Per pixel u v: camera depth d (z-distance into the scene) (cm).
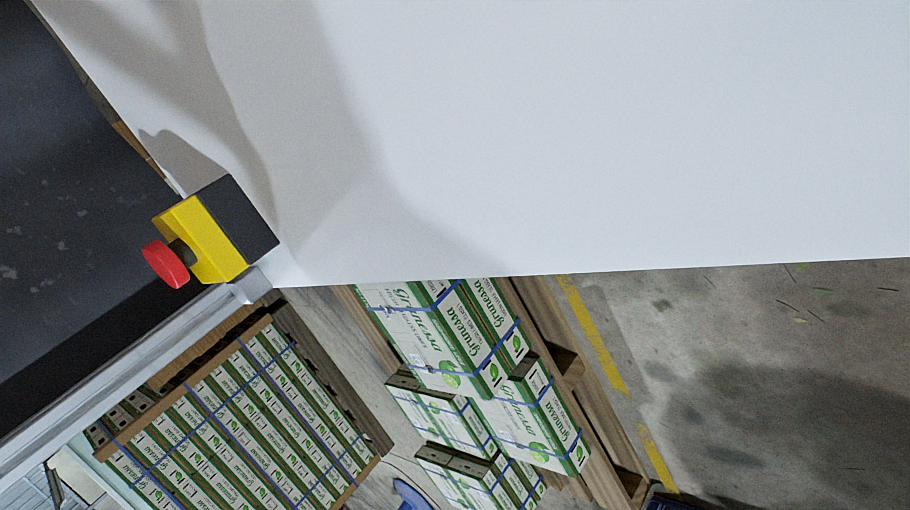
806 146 15.6
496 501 189.8
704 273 121.7
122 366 46.5
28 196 48.0
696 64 16.1
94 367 49.2
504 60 20.2
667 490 185.2
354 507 597.5
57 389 47.3
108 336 49.8
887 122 14.1
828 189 15.9
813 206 16.5
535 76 19.8
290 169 35.8
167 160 49.3
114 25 39.0
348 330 280.4
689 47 15.9
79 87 50.8
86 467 330.0
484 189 25.2
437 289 133.4
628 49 17.1
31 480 1226.4
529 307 166.7
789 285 110.6
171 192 53.3
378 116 26.8
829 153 15.3
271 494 303.3
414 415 208.7
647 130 18.4
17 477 41.6
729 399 140.8
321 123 30.3
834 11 13.4
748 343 126.0
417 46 22.4
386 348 225.0
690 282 125.7
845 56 13.8
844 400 119.2
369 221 33.5
